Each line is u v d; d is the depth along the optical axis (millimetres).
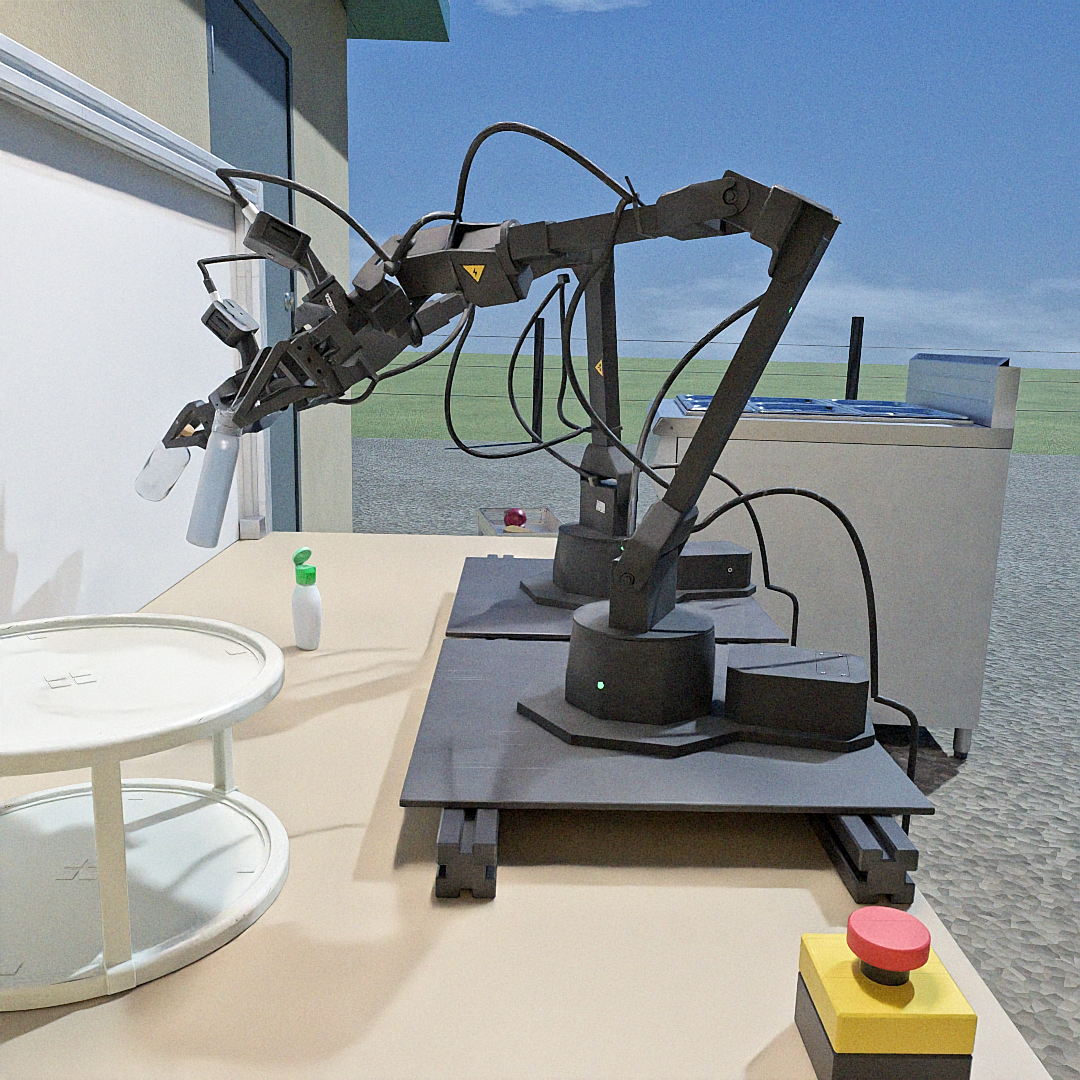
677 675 826
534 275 1130
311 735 927
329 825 760
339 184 4516
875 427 2502
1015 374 2453
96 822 542
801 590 2599
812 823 772
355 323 875
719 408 801
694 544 1338
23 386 1003
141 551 1323
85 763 531
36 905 629
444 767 757
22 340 999
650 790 728
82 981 553
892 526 2548
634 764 772
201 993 564
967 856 2164
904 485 2526
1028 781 2548
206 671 667
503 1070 512
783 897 678
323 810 783
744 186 739
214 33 2739
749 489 2559
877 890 669
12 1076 498
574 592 1243
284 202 3562
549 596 1227
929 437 2496
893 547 2558
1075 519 6516
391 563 1624
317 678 1079
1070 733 2874
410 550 1724
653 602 843
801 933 638
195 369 1523
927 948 495
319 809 785
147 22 2232
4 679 642
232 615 1306
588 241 819
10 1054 513
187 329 1483
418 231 896
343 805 792
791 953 616
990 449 2492
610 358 1210
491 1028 542
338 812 781
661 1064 519
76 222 1112
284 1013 550
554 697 885
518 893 674
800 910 663
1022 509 6863
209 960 594
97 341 1173
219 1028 537
